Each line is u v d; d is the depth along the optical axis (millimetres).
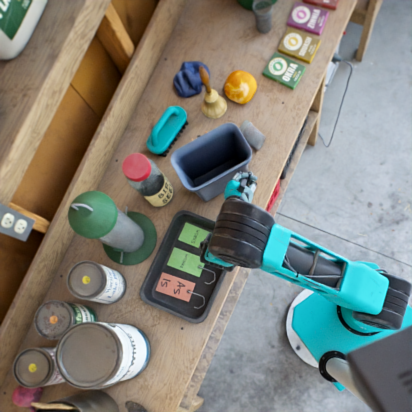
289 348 1864
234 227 547
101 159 1047
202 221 1025
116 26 936
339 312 967
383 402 258
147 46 1041
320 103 1608
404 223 1906
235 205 553
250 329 1882
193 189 924
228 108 1091
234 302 1597
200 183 1067
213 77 1104
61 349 844
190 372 1015
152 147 1045
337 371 726
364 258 1896
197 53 1114
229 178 994
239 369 1864
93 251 1063
